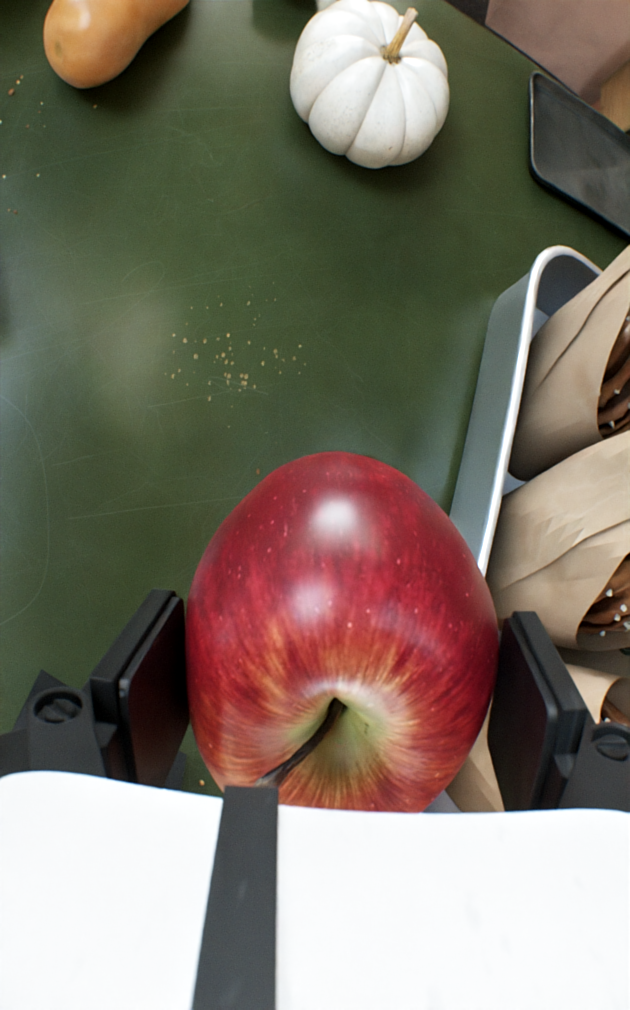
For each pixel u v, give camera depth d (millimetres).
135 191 324
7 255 302
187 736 323
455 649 110
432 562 113
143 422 323
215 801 65
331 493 116
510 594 310
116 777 94
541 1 1304
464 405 376
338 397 353
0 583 297
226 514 333
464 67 391
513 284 391
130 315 322
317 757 119
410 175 373
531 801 94
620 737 85
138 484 321
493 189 391
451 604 112
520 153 400
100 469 315
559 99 411
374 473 124
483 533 303
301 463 129
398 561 110
